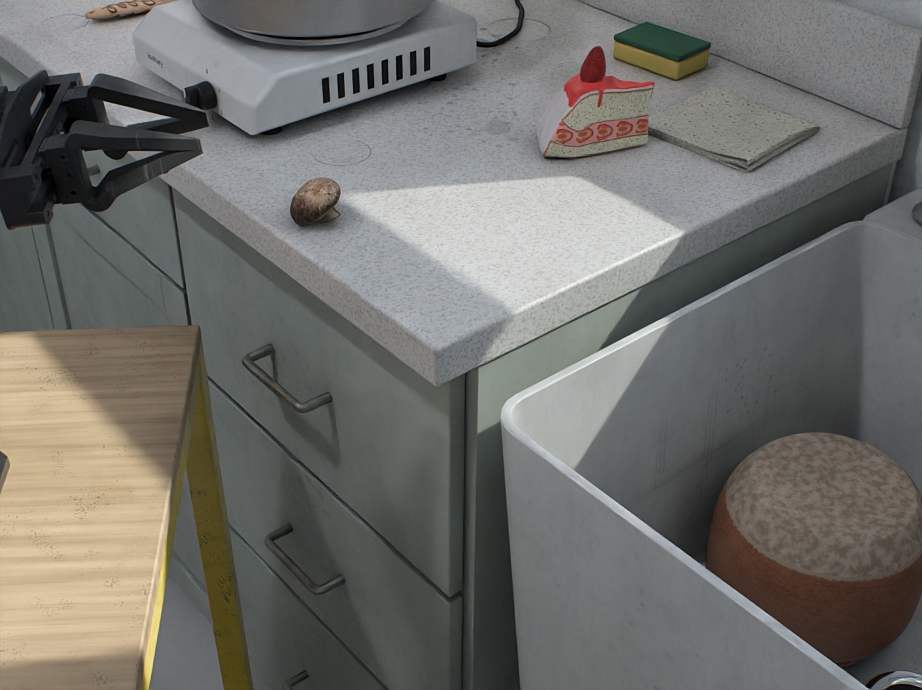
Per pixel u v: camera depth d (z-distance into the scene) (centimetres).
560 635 97.9
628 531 83.3
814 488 107.8
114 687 79.2
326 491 123.2
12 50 140.9
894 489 107.6
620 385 101.6
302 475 126.4
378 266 99.8
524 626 102.4
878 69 121.0
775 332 114.7
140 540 90.3
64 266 167.1
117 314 156.5
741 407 116.3
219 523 124.3
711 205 108.6
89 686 79.3
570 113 112.7
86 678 79.8
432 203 108.5
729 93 126.6
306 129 120.7
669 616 83.8
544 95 127.7
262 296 117.6
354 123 121.9
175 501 98.0
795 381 121.3
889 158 122.8
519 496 93.4
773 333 114.5
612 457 105.3
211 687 177.0
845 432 127.6
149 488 95.0
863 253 117.8
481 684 118.8
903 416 121.1
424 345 91.5
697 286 110.8
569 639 96.9
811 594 103.2
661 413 107.5
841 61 124.1
